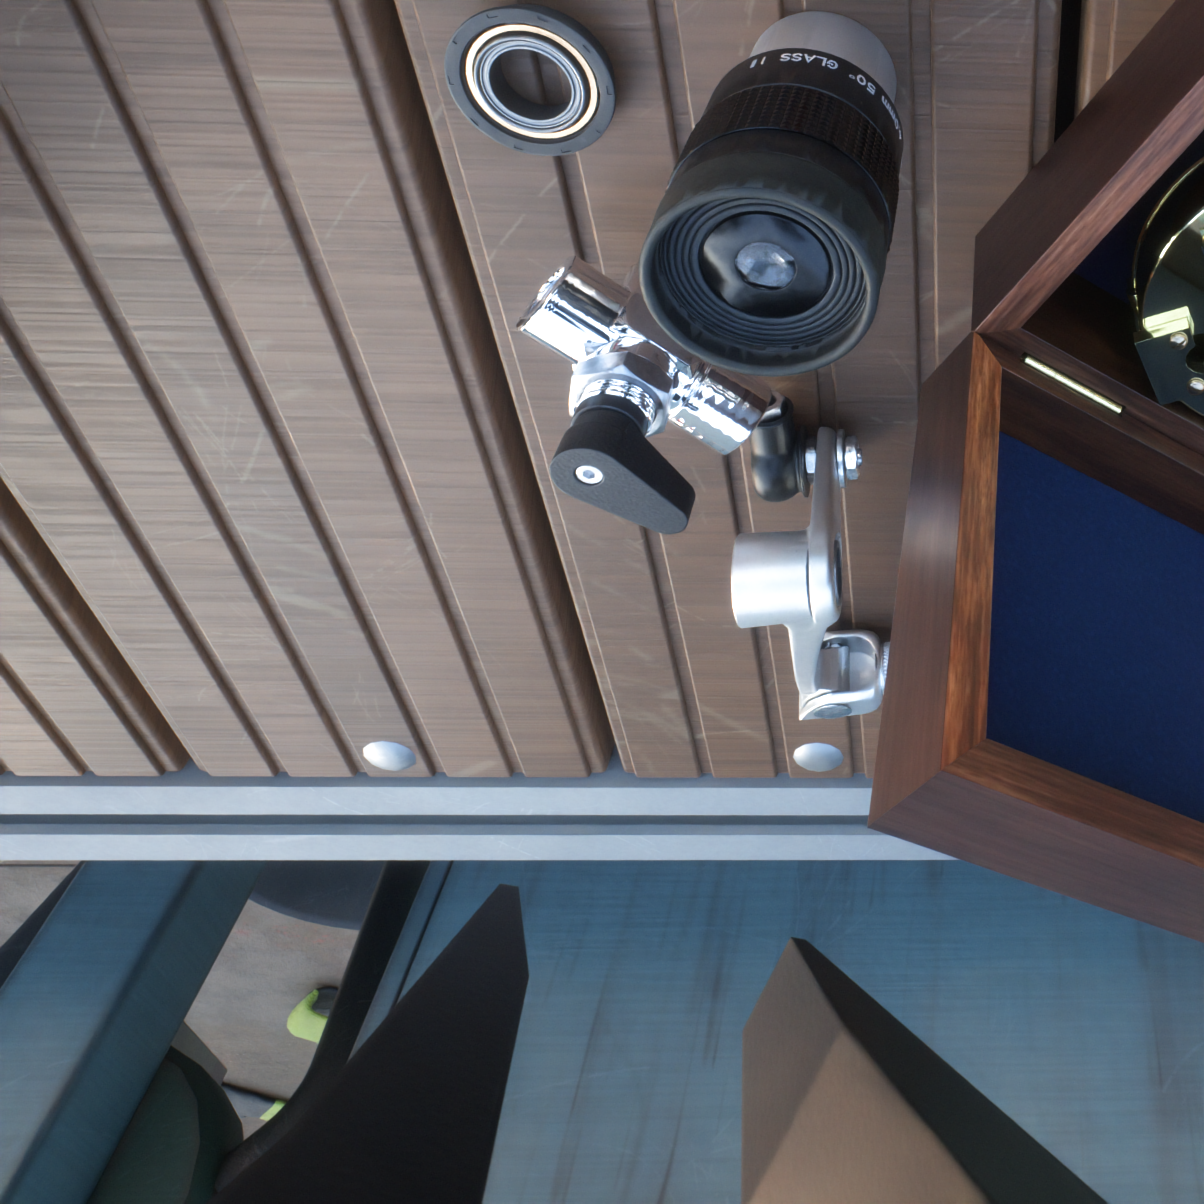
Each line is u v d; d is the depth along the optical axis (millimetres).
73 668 359
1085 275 273
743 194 174
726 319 195
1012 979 563
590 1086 518
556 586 352
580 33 233
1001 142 258
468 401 301
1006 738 193
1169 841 180
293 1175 53
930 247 276
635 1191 488
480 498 319
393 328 284
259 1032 1876
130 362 289
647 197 264
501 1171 491
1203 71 209
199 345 286
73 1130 599
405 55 255
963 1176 73
